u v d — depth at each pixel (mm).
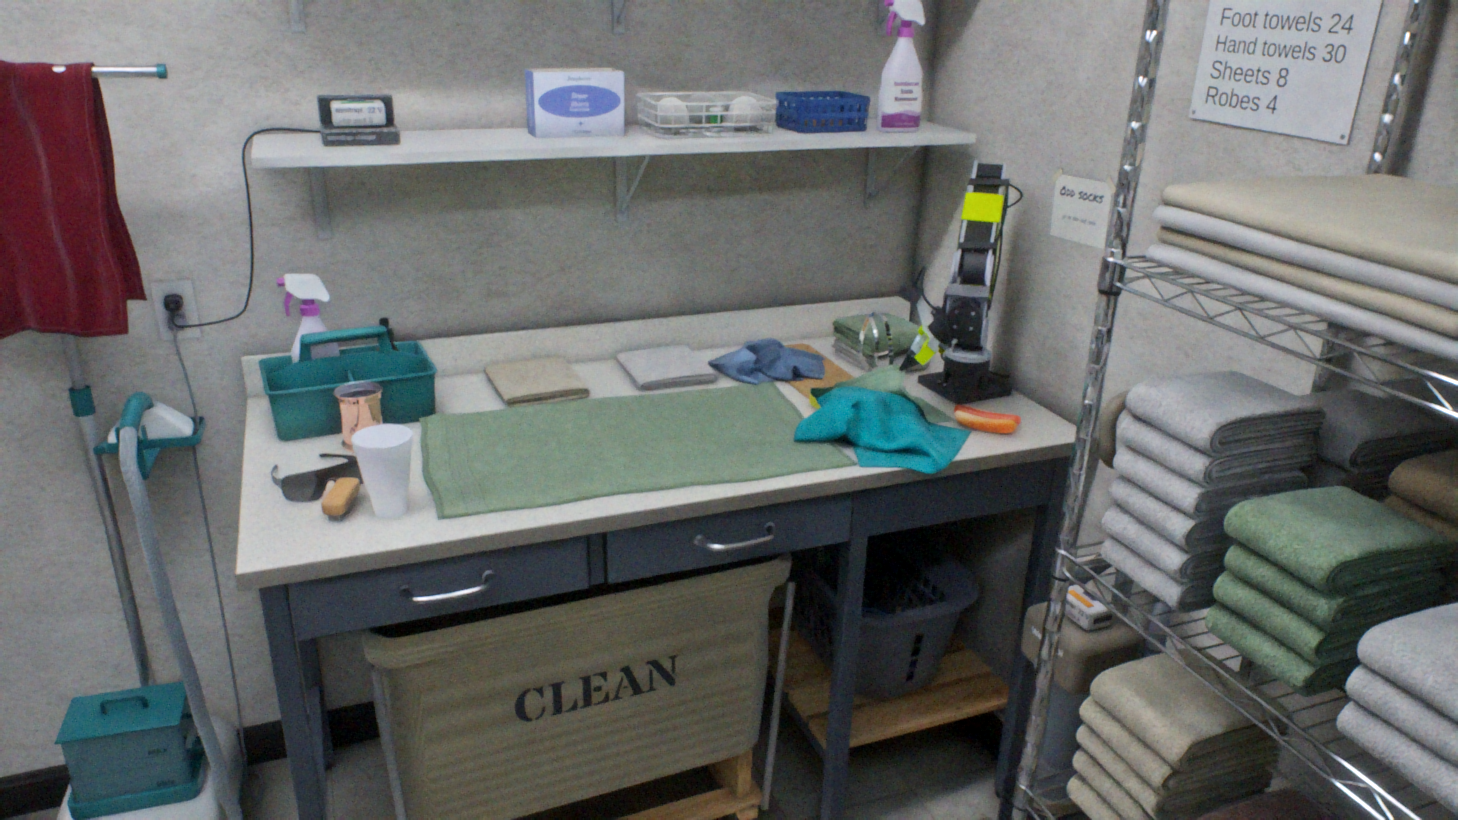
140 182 1914
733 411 2080
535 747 1872
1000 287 2275
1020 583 2339
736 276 2426
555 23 2076
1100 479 2050
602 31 2114
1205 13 1681
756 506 1781
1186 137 1748
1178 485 1272
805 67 2300
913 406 2012
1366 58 1436
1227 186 1238
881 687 2285
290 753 1666
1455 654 1018
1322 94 1504
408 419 1986
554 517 1668
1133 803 1455
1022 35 2105
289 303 2086
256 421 1984
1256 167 1627
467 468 1814
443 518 1653
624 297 2343
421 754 1781
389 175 2066
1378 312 1017
